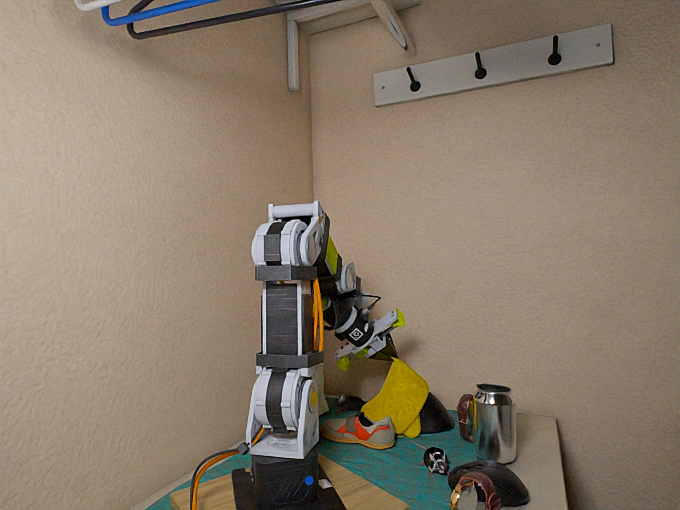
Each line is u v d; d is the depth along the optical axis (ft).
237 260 2.794
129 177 2.068
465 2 3.309
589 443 2.930
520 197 3.130
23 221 1.631
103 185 1.941
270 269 1.888
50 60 1.747
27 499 1.605
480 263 3.232
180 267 2.343
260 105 3.103
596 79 2.951
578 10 3.002
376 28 3.594
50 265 1.715
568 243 3.001
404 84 3.429
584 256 2.961
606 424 2.892
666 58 2.796
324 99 3.775
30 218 1.654
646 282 2.818
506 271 3.158
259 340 2.979
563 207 3.018
